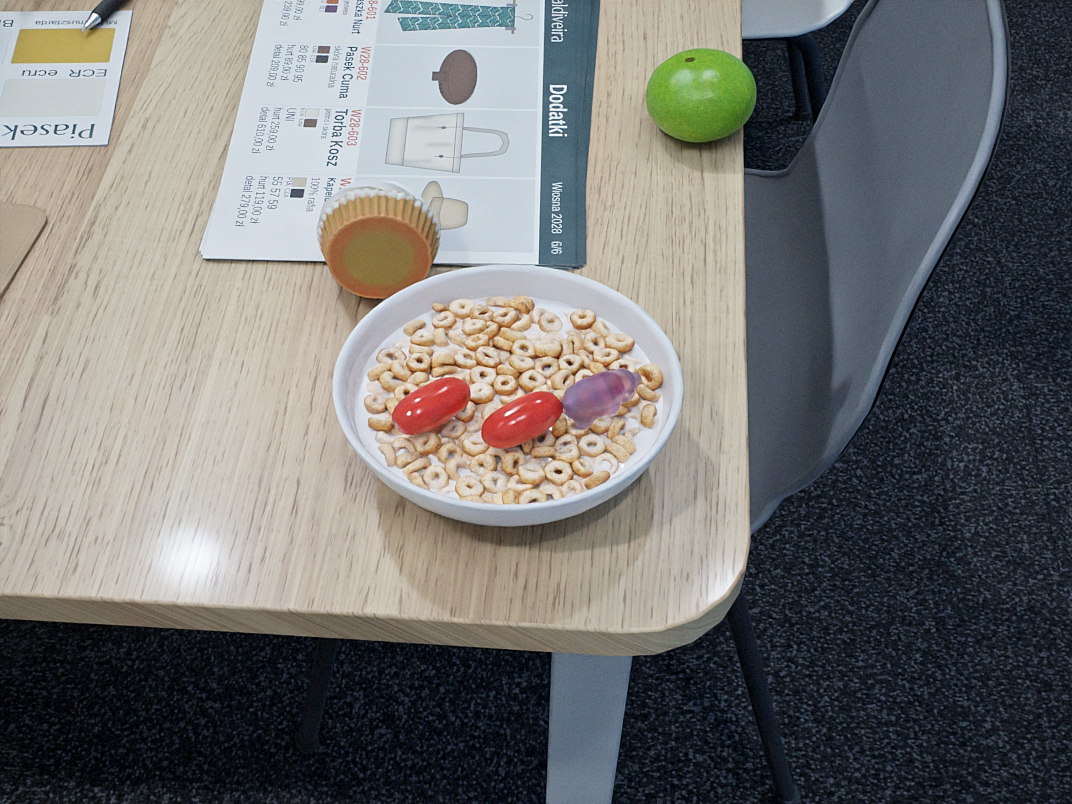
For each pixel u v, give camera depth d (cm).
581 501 61.5
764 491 99.2
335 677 142.7
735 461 70.2
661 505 68.4
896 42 101.3
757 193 121.4
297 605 64.5
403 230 72.9
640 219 82.0
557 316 70.4
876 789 135.4
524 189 83.1
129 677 142.6
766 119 202.4
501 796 134.5
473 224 81.1
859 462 161.4
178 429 71.3
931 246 76.6
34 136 86.0
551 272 70.5
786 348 110.1
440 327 69.8
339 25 93.7
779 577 151.0
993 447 163.1
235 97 89.1
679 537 67.2
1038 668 144.2
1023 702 141.7
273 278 78.5
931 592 150.0
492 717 139.9
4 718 139.7
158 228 81.1
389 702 140.9
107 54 91.5
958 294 179.4
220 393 72.9
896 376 170.2
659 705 140.9
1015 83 207.9
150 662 143.7
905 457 162.0
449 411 63.8
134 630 146.2
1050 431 164.7
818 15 139.3
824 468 90.1
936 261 77.1
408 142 85.9
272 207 81.9
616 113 88.4
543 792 134.8
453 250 79.7
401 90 89.2
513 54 91.8
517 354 68.3
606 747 98.3
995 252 184.5
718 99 82.5
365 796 134.4
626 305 69.2
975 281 181.0
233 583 65.3
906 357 172.2
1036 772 136.8
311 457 70.2
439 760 136.9
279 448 70.5
